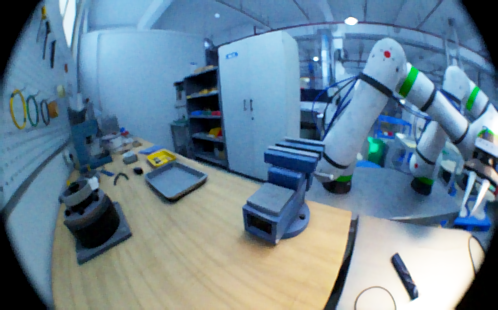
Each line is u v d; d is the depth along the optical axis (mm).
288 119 1575
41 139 236
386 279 142
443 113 213
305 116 3381
